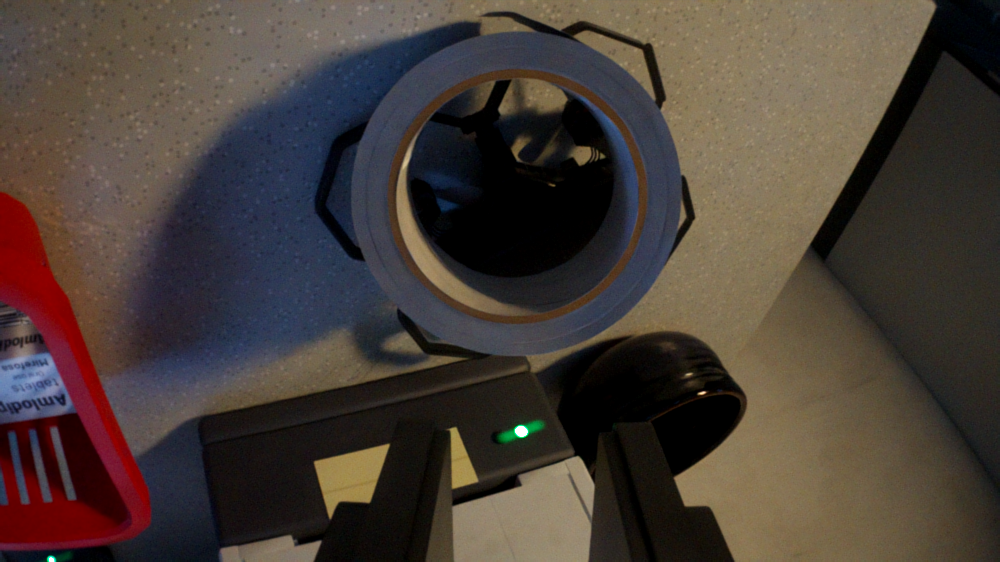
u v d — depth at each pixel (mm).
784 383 1023
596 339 448
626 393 407
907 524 855
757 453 910
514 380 393
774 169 396
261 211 283
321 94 257
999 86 902
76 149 229
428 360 396
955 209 1012
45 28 193
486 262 284
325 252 312
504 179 285
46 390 267
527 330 244
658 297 442
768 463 900
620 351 426
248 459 335
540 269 296
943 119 1011
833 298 1215
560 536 330
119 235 262
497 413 376
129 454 255
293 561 301
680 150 354
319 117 263
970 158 972
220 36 225
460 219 321
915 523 858
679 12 292
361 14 241
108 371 308
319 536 323
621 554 73
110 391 318
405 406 372
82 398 211
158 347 311
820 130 388
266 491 324
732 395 419
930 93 1027
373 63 256
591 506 343
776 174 400
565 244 289
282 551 303
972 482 934
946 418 1036
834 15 327
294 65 244
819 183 425
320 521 318
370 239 234
